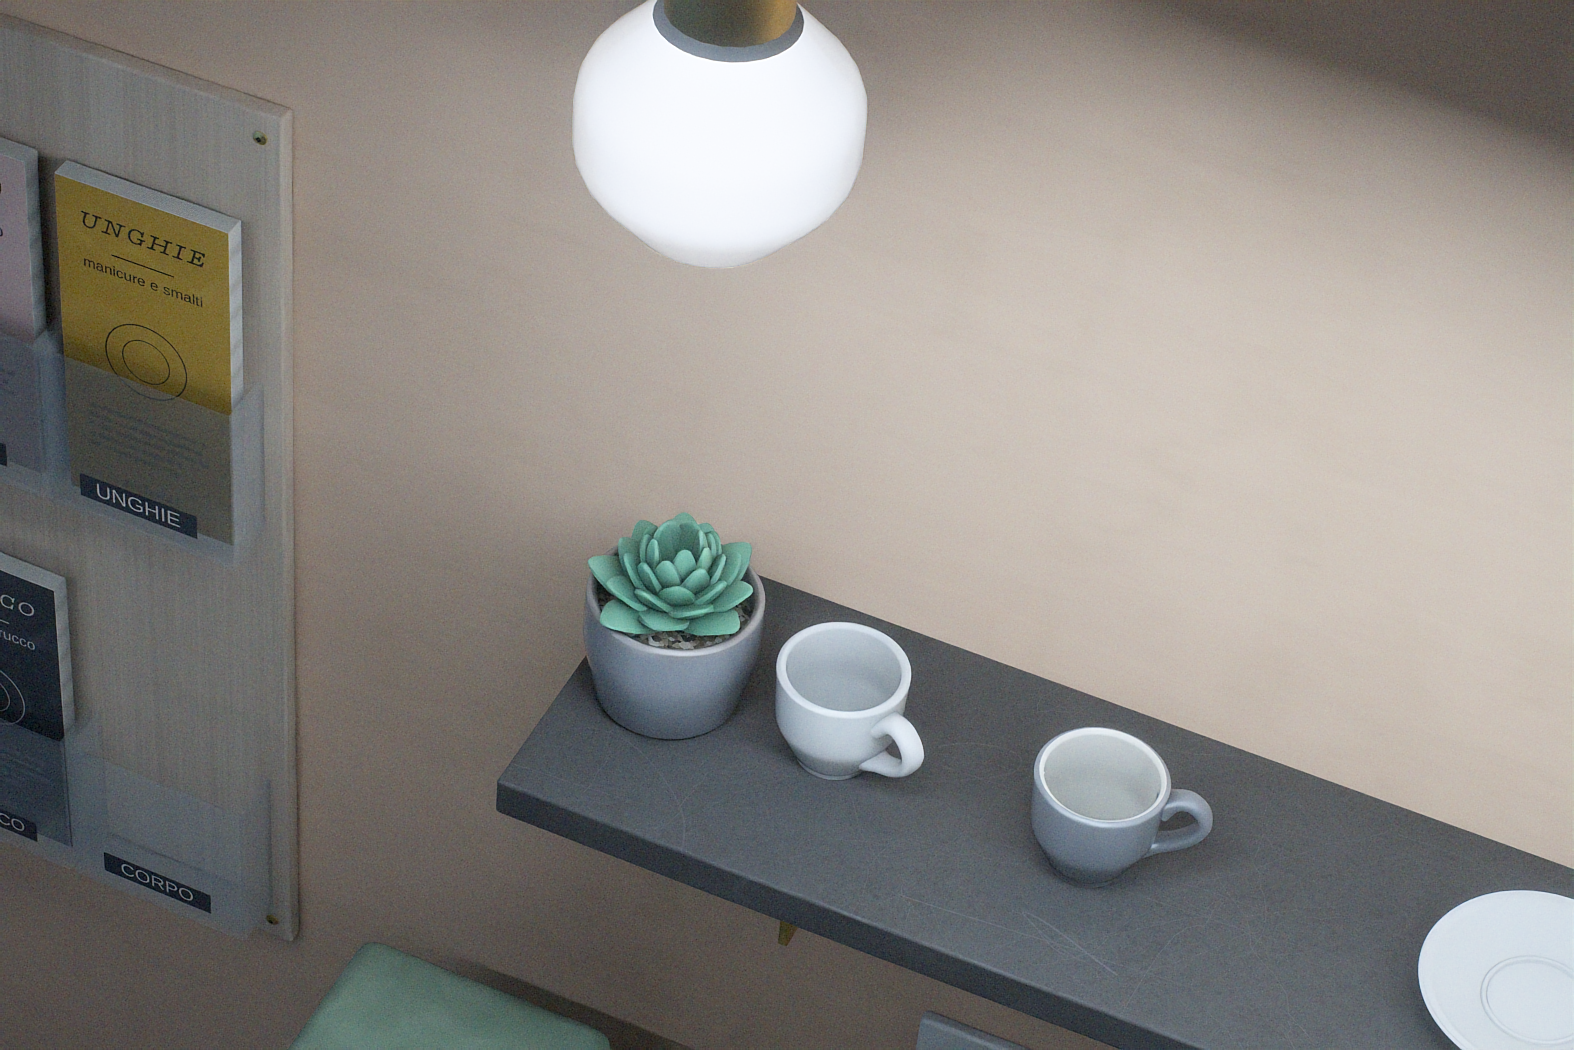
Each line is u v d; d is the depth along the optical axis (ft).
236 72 6.065
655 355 6.080
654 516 6.305
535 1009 6.739
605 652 5.888
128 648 7.019
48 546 6.931
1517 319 5.362
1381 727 5.945
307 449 6.545
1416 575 5.727
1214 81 5.322
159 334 6.350
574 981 7.158
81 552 6.903
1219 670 6.009
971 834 5.907
